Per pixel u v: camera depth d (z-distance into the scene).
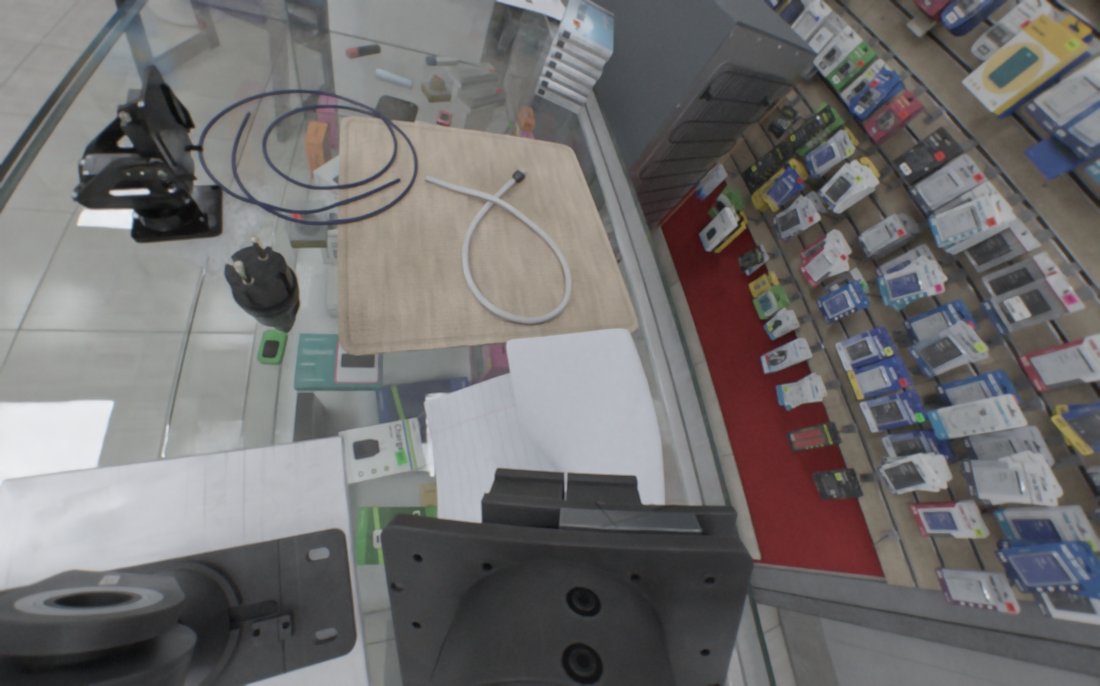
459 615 0.086
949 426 0.753
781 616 1.347
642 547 0.087
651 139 0.866
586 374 0.246
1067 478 0.642
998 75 0.650
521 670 0.061
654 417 0.243
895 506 0.944
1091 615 0.552
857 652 1.080
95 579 0.113
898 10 0.909
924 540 0.872
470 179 0.398
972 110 0.784
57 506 0.168
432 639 0.099
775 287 1.245
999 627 0.723
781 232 1.123
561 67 0.486
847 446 1.081
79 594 0.097
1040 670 0.703
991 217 0.650
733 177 1.509
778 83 0.867
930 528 0.800
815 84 1.155
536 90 0.523
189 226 0.262
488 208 0.383
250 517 0.204
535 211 0.414
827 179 1.140
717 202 1.475
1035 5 0.613
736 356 1.533
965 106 0.796
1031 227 0.700
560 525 0.097
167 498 0.191
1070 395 0.645
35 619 0.076
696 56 0.699
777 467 1.330
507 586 0.084
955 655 0.851
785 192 1.147
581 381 0.244
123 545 0.174
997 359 0.757
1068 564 0.540
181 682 0.097
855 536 1.052
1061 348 0.613
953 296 0.838
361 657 0.195
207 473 0.204
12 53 1.123
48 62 1.166
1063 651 0.624
